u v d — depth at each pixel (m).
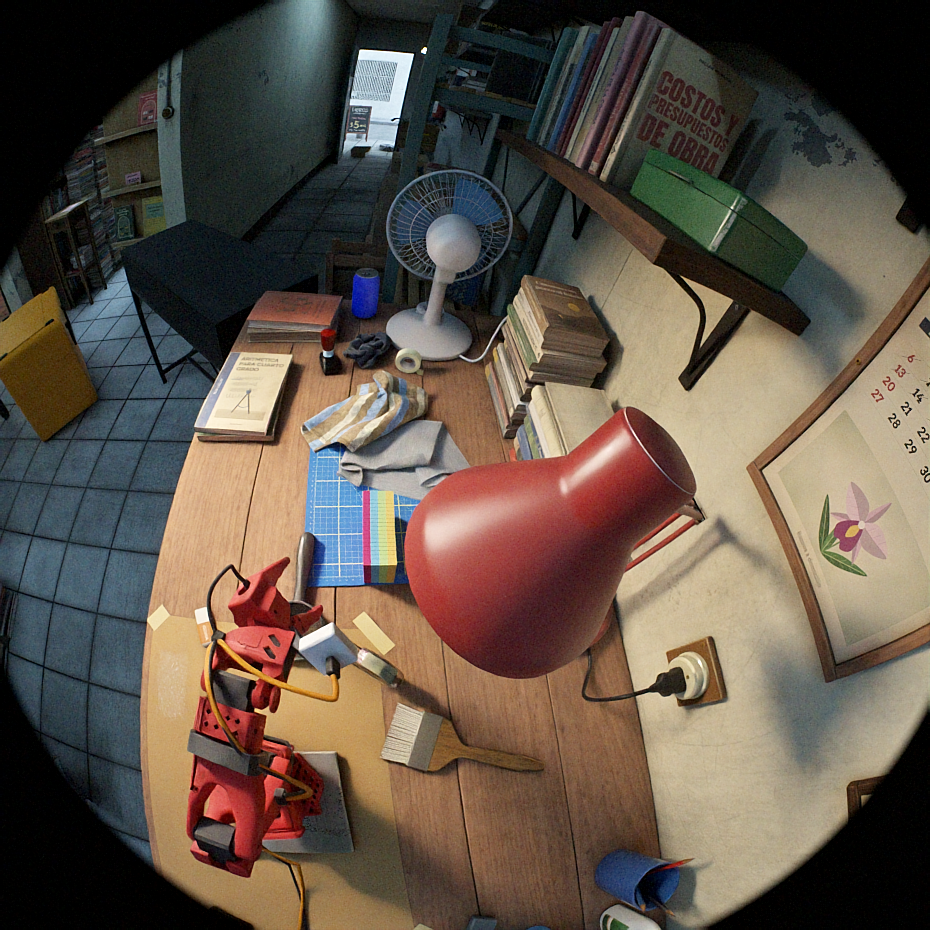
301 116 2.777
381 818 0.348
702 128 0.260
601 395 0.620
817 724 0.225
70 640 0.806
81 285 1.759
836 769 0.179
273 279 0.984
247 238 2.525
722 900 0.208
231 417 0.607
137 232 1.500
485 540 0.179
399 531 0.603
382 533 0.512
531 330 0.647
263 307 0.768
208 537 0.507
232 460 0.595
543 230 0.891
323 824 0.315
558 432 0.553
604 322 0.676
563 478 0.176
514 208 1.152
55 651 0.747
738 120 0.240
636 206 0.271
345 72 3.710
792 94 0.190
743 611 0.362
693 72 0.203
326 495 0.605
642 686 0.515
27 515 0.950
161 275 0.902
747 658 0.341
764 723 0.290
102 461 1.251
